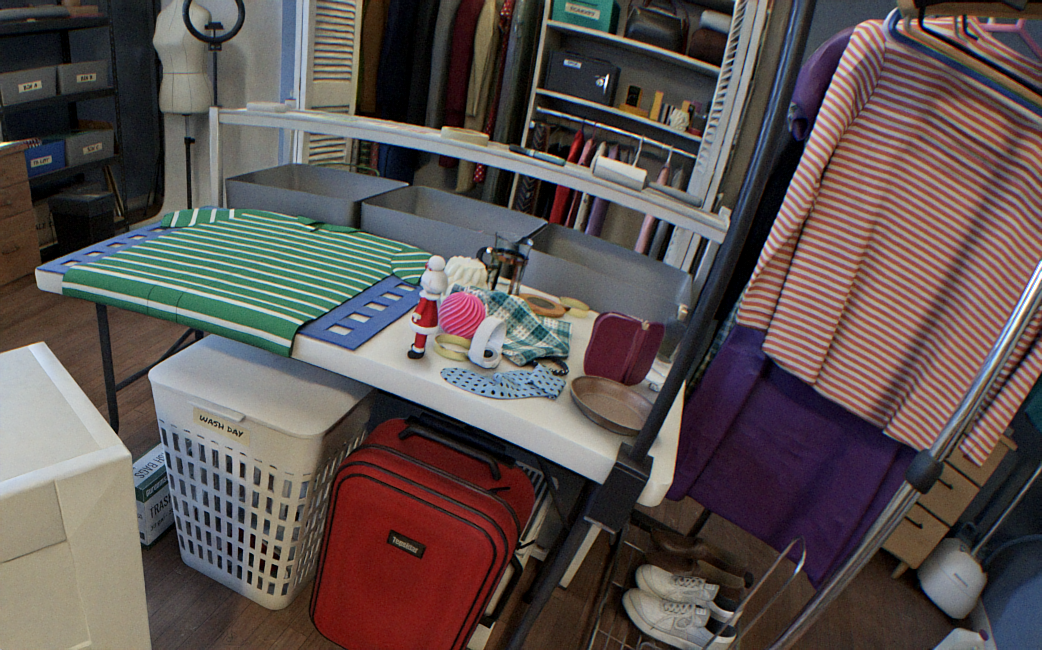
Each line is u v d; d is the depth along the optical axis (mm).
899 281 467
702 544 1329
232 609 1516
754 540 1624
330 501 1116
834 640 1348
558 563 941
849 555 534
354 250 1127
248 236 1190
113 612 835
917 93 274
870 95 334
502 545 925
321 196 1245
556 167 879
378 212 1194
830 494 818
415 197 1389
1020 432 1001
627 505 686
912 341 500
